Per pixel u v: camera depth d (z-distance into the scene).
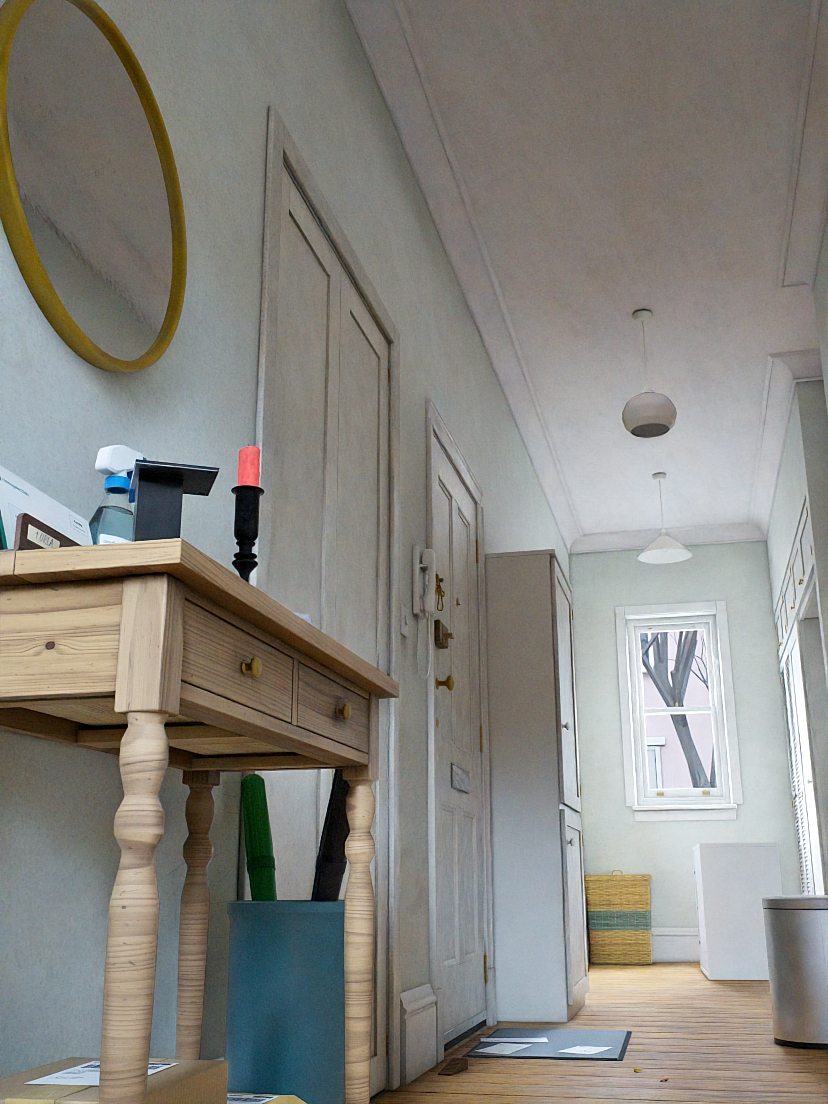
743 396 6.130
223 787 2.006
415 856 3.322
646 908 7.443
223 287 2.176
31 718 1.320
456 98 3.800
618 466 7.141
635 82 3.729
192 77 2.101
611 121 3.919
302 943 1.752
